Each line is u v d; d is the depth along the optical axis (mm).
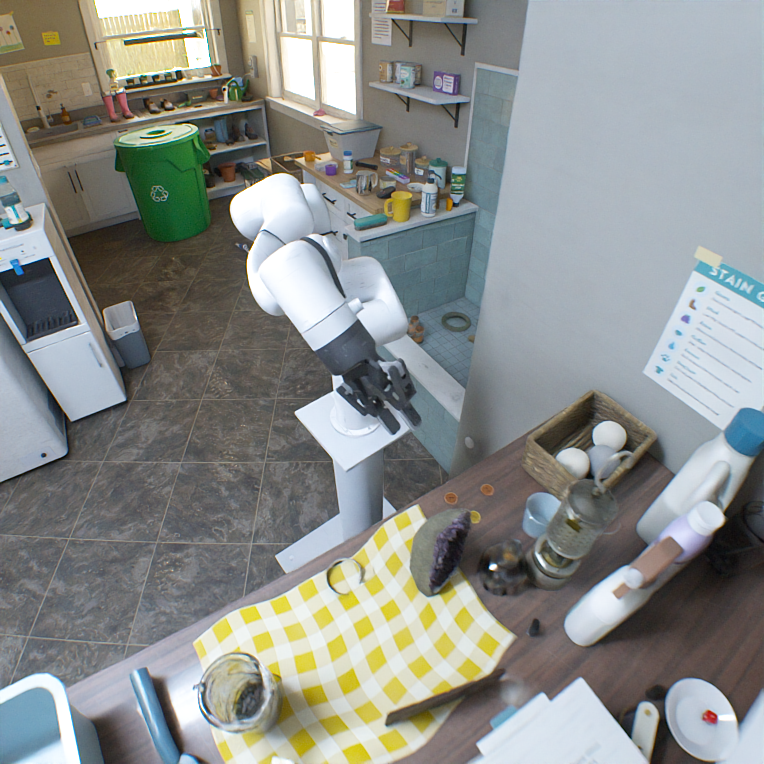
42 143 3198
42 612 1476
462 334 2333
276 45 3621
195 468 2018
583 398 911
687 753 514
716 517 543
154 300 3037
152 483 1944
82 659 1373
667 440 873
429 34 2027
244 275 3293
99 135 3437
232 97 4030
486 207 2171
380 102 2580
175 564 1669
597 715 453
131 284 3195
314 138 3497
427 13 1783
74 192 3573
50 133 3534
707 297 703
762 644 615
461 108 2059
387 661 617
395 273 2182
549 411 1162
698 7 542
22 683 455
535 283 1044
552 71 786
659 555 476
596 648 628
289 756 520
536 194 941
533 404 1208
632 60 655
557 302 1007
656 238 747
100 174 3625
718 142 599
